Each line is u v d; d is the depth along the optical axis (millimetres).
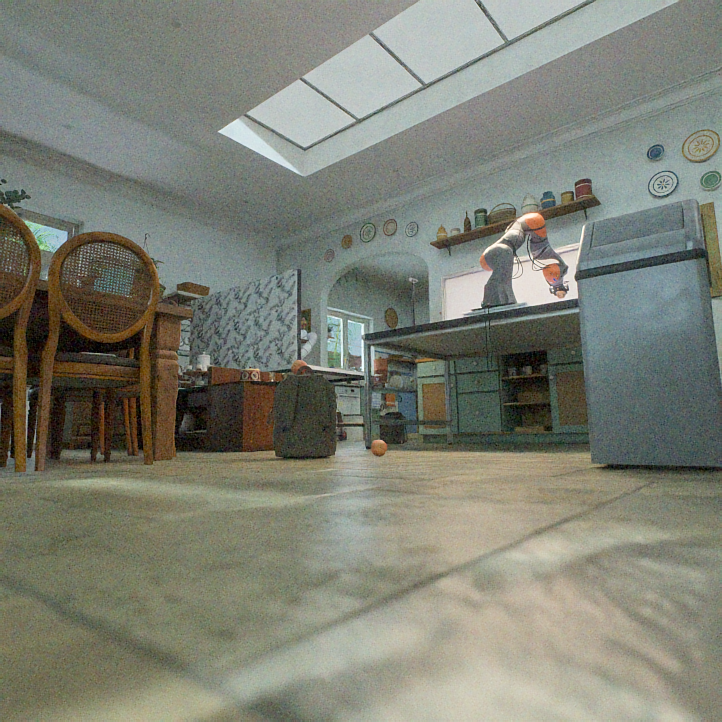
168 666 267
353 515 736
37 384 2281
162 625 319
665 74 4349
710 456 1374
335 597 367
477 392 5014
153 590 391
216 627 314
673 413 1436
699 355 1414
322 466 1856
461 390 5109
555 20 4164
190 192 6324
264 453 3232
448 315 4902
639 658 263
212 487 1164
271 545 545
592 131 4994
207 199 6518
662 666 254
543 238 3510
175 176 5928
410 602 356
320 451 2455
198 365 4619
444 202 6059
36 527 680
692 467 1533
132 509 832
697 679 240
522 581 401
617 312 1550
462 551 503
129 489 1148
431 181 6085
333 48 3997
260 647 283
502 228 5436
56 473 1702
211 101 4608
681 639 286
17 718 216
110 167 5708
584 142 5070
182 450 4193
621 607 339
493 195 5654
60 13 3627
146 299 2238
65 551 532
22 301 1881
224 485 1206
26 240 1887
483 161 5648
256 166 5736
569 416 4420
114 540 585
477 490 1023
